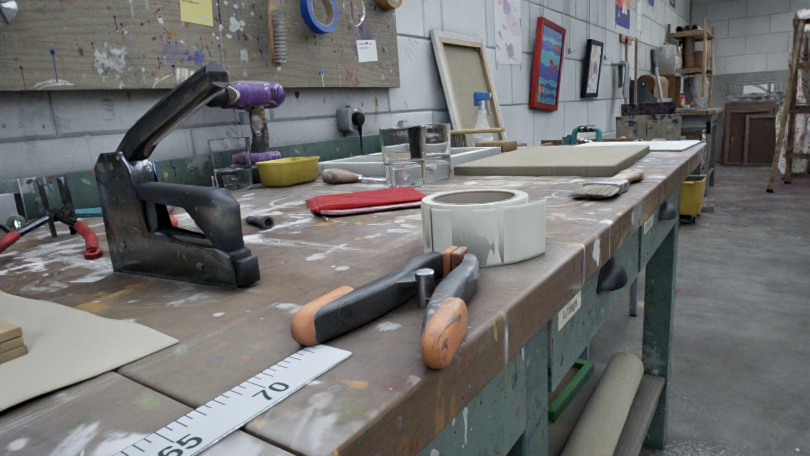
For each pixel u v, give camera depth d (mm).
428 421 262
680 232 3889
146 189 434
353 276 425
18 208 821
